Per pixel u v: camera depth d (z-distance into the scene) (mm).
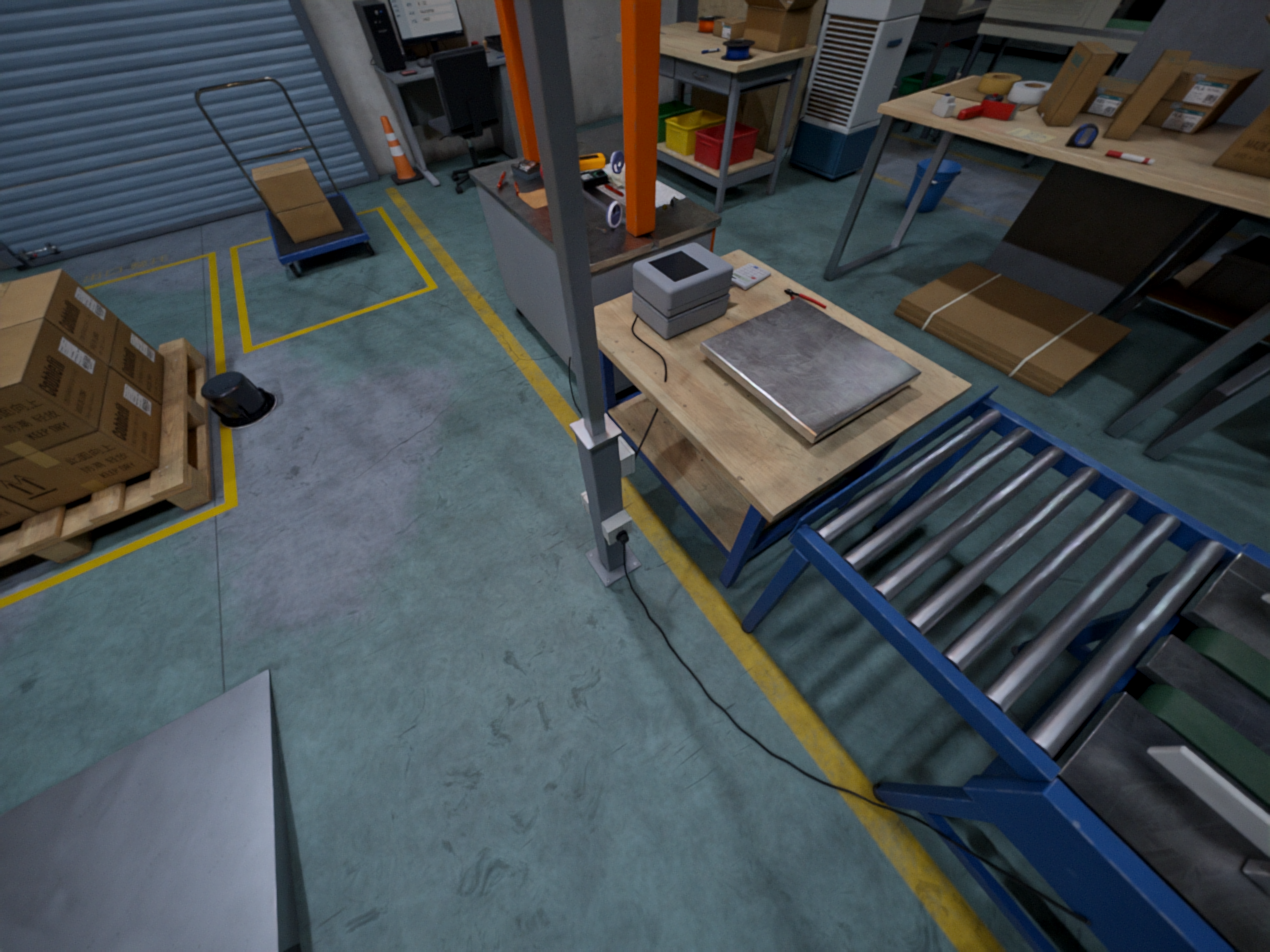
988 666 1323
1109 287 2178
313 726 1304
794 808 1140
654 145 1325
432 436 2001
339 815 1173
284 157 3537
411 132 3691
